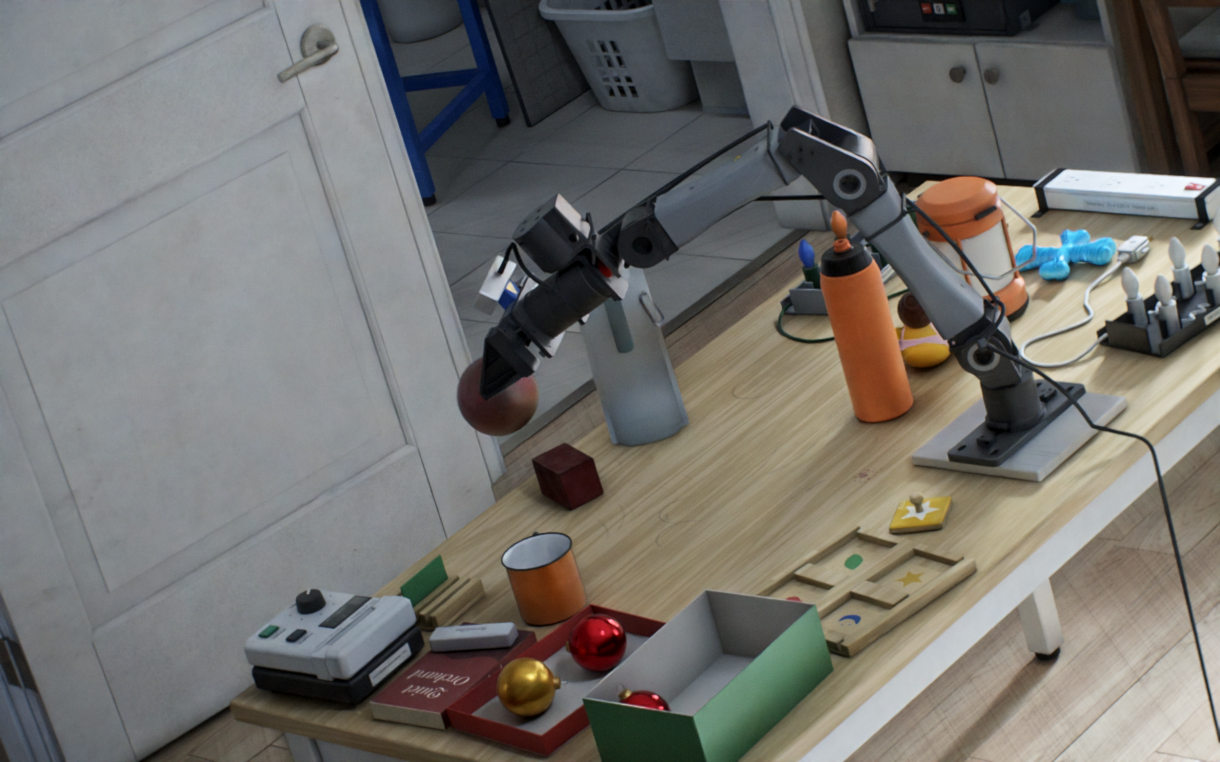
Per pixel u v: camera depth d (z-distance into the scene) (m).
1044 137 6.592
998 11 6.542
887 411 4.319
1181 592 5.270
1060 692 5.105
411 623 4.077
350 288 5.764
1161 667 5.094
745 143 7.423
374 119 5.726
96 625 5.568
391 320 5.811
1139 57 6.182
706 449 4.392
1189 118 5.961
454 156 7.830
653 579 4.117
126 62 5.434
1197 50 5.925
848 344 4.289
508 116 7.918
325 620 4.085
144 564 5.595
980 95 6.646
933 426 4.281
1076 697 5.081
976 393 4.331
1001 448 4.126
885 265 4.732
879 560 3.976
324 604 4.121
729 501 4.246
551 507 4.362
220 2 5.516
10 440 5.405
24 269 5.384
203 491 5.641
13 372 5.399
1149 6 5.869
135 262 5.494
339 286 5.746
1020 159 6.657
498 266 4.197
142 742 5.645
